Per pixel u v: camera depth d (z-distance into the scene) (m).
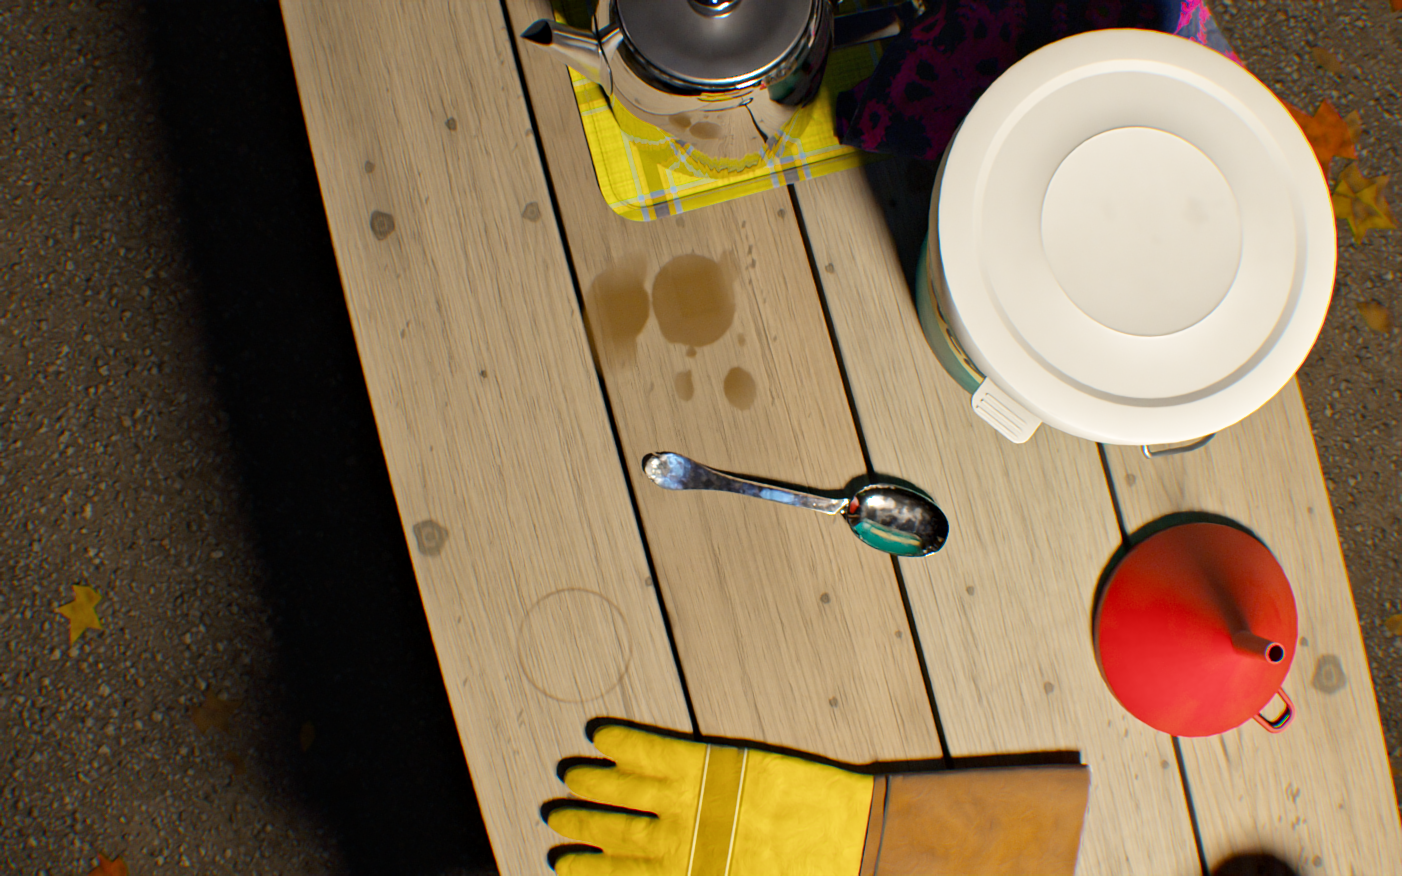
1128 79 0.603
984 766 0.779
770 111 0.680
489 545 0.785
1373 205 1.606
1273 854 0.776
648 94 0.669
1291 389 0.792
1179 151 0.601
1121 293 0.598
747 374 0.791
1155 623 0.743
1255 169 0.601
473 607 0.783
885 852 0.753
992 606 0.784
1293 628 0.763
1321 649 0.783
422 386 0.790
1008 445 0.789
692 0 0.652
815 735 0.780
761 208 0.797
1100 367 0.596
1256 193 0.600
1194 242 0.599
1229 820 0.777
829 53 0.695
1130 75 0.603
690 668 0.782
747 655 0.782
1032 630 0.783
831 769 0.766
